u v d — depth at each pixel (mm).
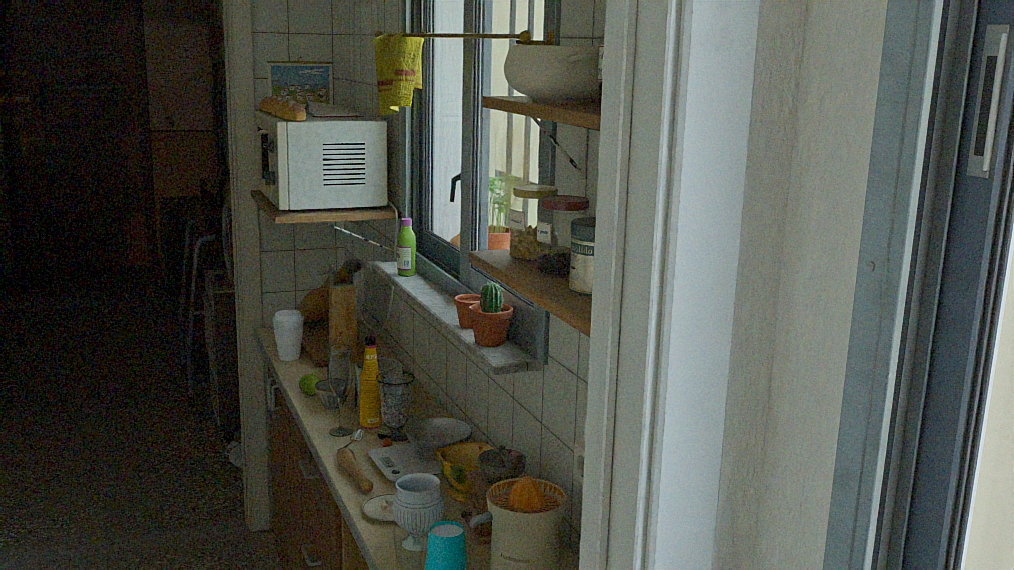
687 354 793
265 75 3329
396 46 2458
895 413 729
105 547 3549
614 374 840
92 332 6083
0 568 3392
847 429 744
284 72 3337
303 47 3353
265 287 3500
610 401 845
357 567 2359
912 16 656
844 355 759
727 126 756
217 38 6450
